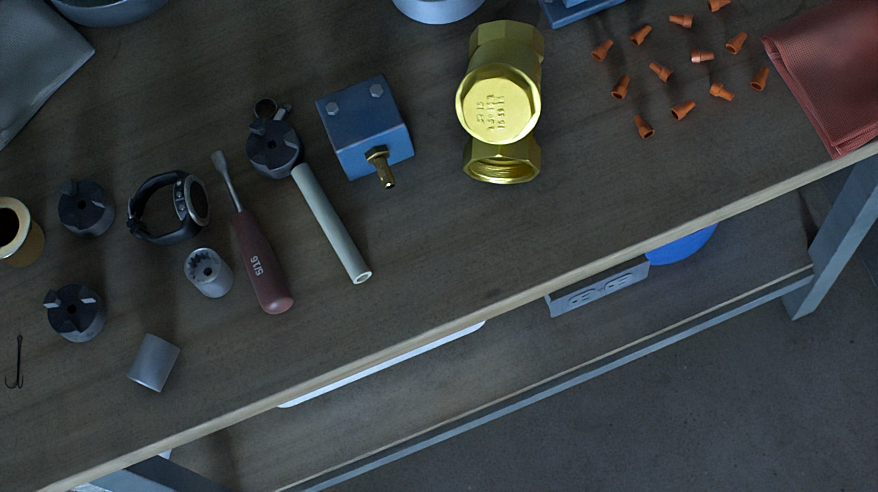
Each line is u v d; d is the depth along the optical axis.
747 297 1.764
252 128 1.167
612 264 1.147
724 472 1.918
